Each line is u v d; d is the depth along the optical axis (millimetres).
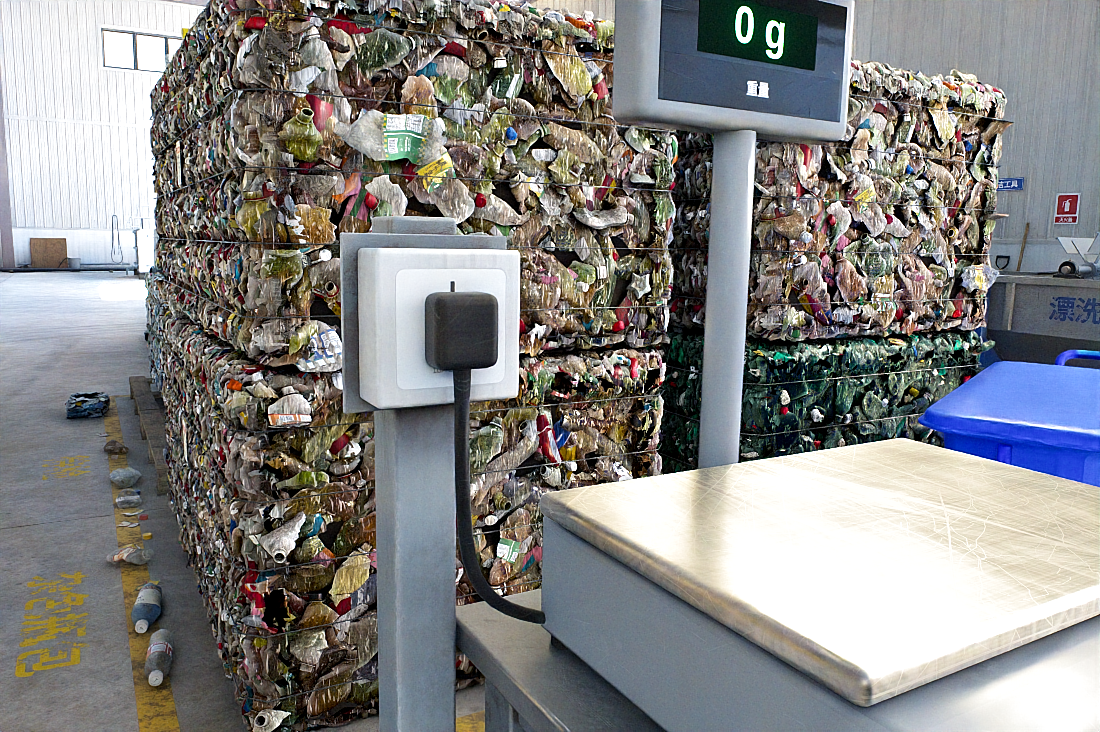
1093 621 360
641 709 409
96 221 23415
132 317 10723
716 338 548
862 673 277
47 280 18585
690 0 483
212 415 1898
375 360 426
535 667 478
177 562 2747
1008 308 4824
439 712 517
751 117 520
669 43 480
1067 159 7537
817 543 395
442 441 491
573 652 466
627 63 486
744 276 542
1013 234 8028
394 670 502
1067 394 1906
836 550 387
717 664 354
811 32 533
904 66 8973
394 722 509
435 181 1792
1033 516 441
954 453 574
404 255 422
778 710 323
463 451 436
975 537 407
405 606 495
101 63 22887
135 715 1865
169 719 1852
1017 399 1830
